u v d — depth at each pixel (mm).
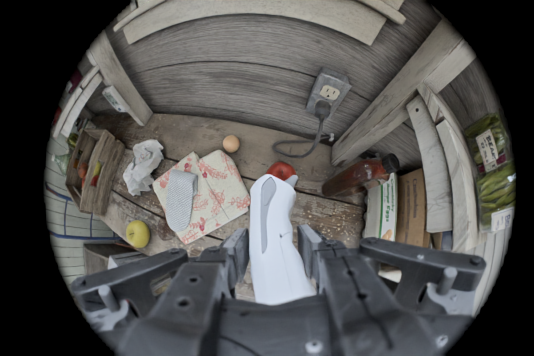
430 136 103
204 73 257
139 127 348
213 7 88
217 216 326
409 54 105
